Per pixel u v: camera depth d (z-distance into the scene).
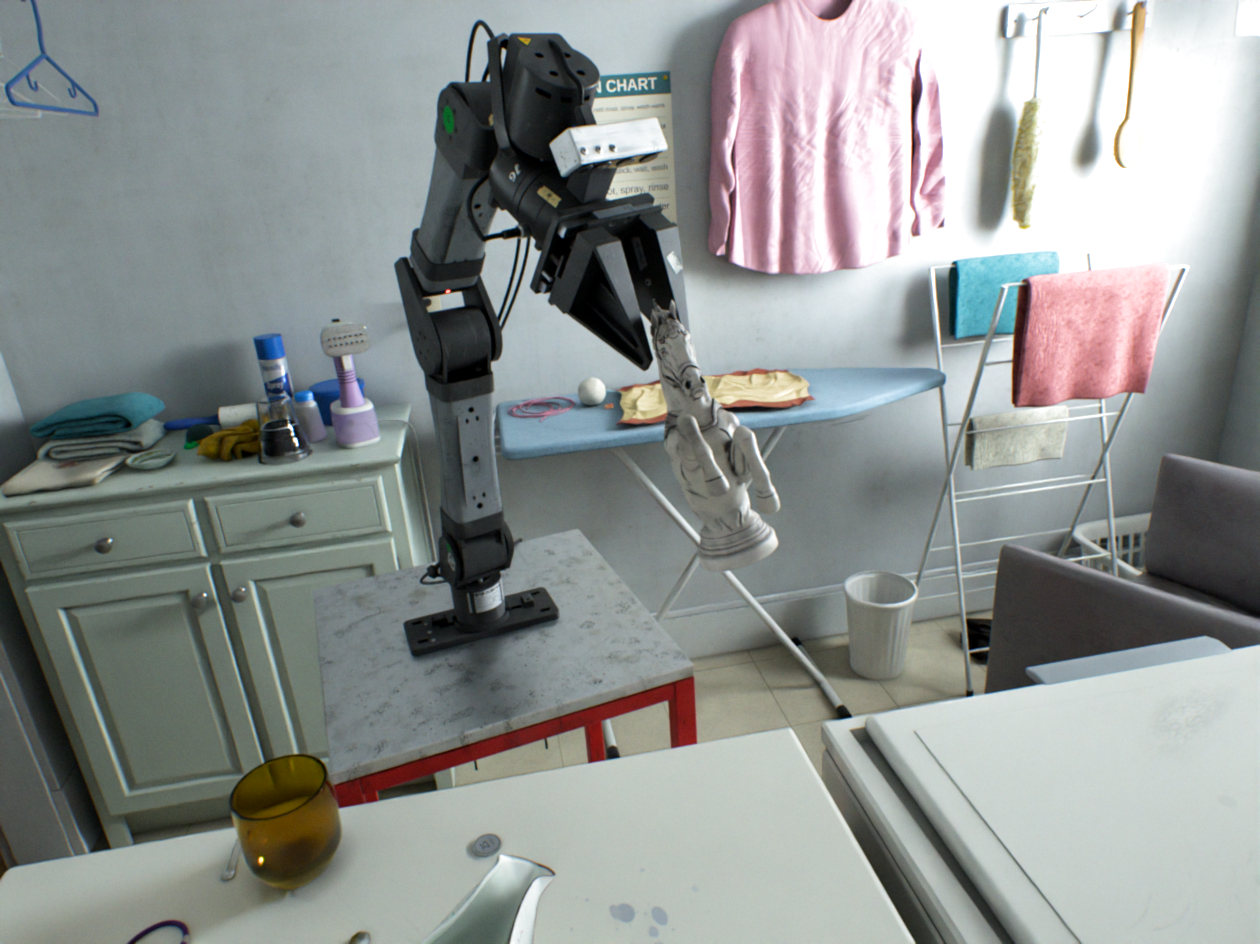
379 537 1.819
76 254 1.886
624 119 1.988
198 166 1.868
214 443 1.782
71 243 1.877
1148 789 0.715
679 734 0.982
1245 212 2.363
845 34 1.931
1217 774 0.725
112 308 1.938
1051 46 2.106
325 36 1.823
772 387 2.027
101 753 1.862
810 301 2.229
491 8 1.860
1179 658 0.881
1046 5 2.053
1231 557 1.754
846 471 2.429
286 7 1.792
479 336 0.878
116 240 1.890
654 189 2.056
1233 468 1.806
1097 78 2.155
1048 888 0.631
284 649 1.855
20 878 0.730
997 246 2.268
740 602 2.508
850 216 2.075
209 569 1.763
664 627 2.485
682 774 0.791
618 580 1.152
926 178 2.111
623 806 0.758
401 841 0.738
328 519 1.774
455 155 0.711
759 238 2.081
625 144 0.597
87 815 1.987
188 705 1.862
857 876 0.670
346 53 1.842
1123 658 0.885
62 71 1.586
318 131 1.885
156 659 1.811
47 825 1.916
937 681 2.353
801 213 2.056
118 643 1.783
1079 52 2.124
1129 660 0.882
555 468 2.268
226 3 1.771
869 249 2.116
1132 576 2.311
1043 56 2.048
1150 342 1.987
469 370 0.947
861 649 2.361
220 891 0.701
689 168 2.055
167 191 1.874
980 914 0.630
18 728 1.821
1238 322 2.486
